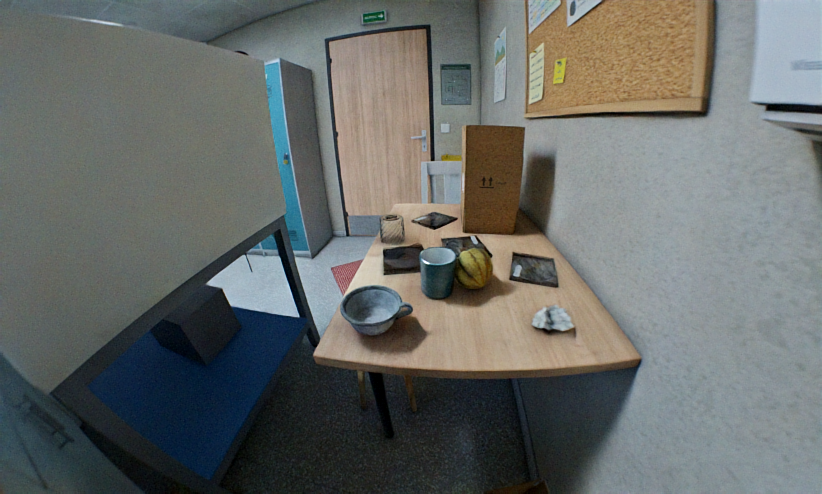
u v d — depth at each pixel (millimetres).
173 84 418
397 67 1919
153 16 1122
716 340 183
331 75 2007
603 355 340
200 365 863
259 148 790
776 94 65
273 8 1654
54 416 344
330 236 2677
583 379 493
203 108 526
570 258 630
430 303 522
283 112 1697
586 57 439
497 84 1340
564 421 534
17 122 132
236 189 697
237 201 706
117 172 327
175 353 902
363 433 851
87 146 258
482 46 1656
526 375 354
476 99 1954
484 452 746
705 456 146
